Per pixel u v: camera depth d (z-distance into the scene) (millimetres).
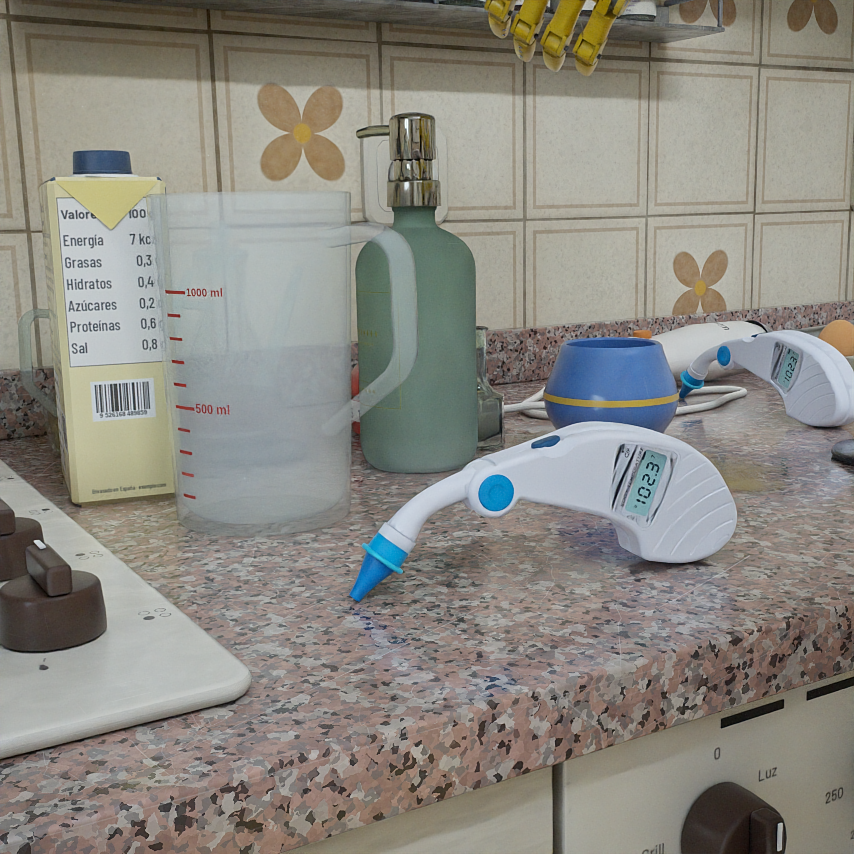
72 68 860
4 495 649
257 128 940
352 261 1001
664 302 1192
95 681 387
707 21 1166
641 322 1154
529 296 1104
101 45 868
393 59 993
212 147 923
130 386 648
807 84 1251
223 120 924
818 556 535
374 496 663
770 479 686
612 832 450
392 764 366
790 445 781
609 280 1151
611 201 1138
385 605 479
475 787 385
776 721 491
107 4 866
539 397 968
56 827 313
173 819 330
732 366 910
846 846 528
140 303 643
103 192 626
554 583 503
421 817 402
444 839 408
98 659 406
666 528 515
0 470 714
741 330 1065
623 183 1142
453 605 478
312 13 929
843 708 512
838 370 825
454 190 1044
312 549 561
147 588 482
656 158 1159
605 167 1128
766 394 992
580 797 439
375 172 990
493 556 544
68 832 315
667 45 1145
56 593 411
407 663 418
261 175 947
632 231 1157
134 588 483
